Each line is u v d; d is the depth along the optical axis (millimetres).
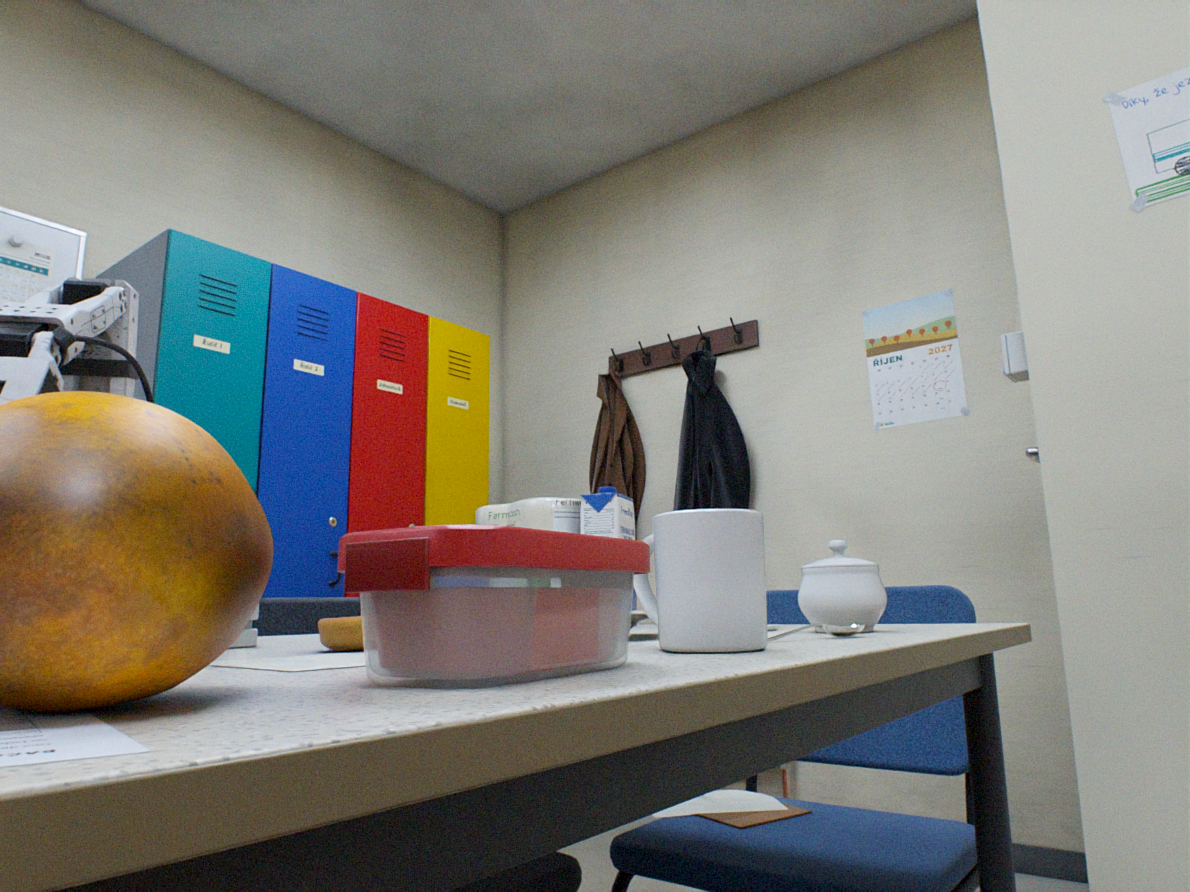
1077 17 1372
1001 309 2498
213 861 224
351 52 2804
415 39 2748
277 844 239
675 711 338
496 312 3882
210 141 2826
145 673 262
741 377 3043
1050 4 1403
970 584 2441
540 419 3660
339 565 364
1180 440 1198
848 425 2755
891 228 2758
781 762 496
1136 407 1240
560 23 2688
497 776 255
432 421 2782
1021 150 1401
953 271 2606
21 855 154
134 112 2623
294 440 2352
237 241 2859
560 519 1196
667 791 399
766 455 2932
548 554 362
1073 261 1325
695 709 350
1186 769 1136
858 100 2902
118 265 2343
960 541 2477
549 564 362
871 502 2668
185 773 181
